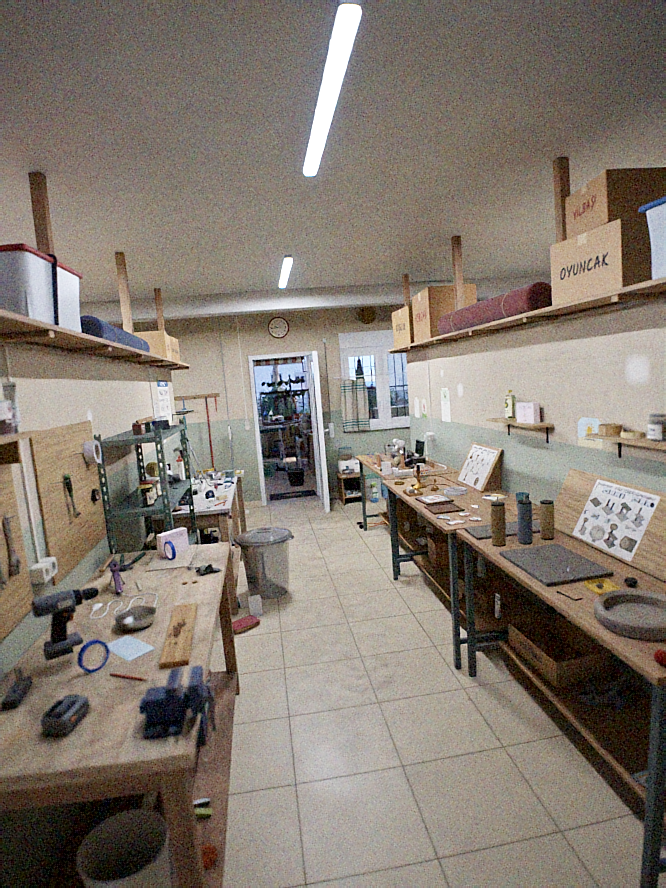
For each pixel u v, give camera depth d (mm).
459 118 2156
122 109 1870
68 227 3125
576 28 1579
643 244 2105
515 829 1874
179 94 1810
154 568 2504
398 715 2609
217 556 2630
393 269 5280
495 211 3527
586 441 2637
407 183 2887
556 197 2684
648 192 2104
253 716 2693
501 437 3604
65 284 2113
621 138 2435
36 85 1658
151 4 1350
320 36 1555
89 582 2386
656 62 1785
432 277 5894
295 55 1642
